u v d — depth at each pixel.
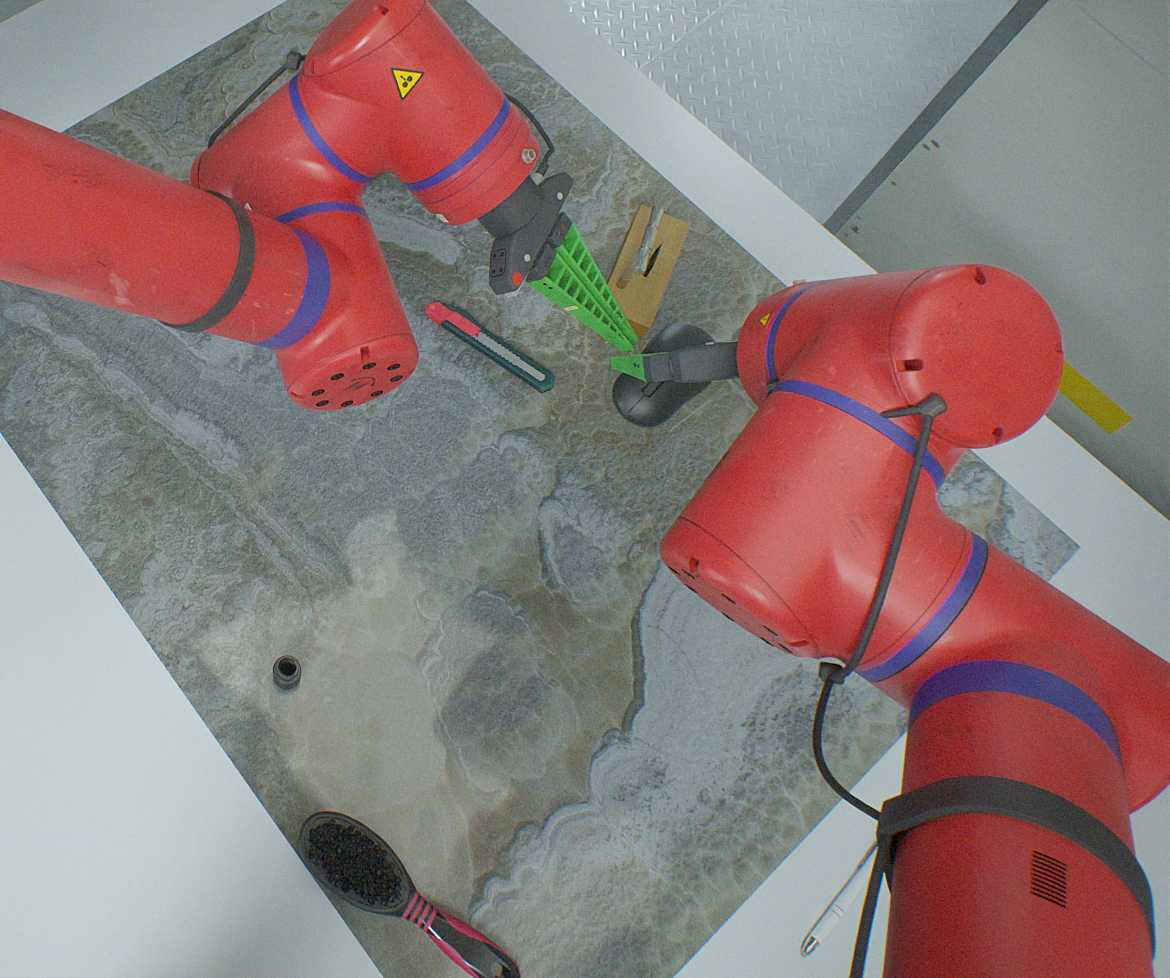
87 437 1.125
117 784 0.973
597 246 1.239
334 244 0.745
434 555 1.072
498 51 1.370
